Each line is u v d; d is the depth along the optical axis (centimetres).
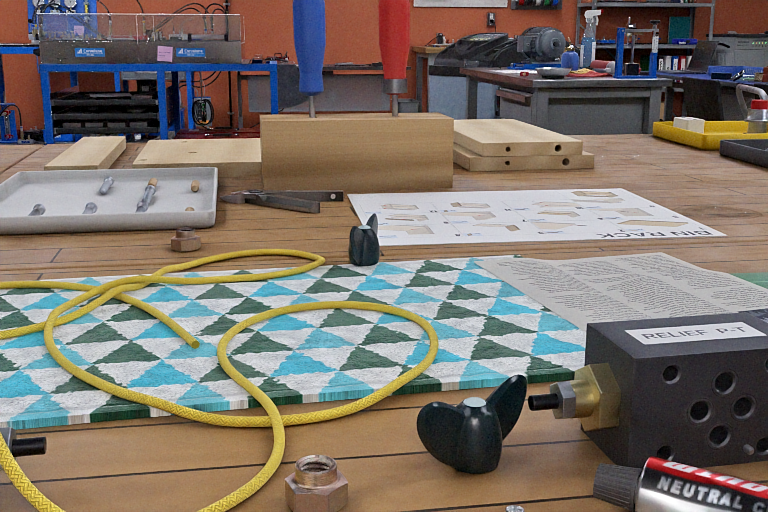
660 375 31.9
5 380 40.1
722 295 53.5
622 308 51.4
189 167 97.1
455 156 108.5
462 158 105.2
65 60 468.9
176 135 506.5
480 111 545.9
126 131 479.7
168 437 35.6
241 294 53.3
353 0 827.9
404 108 816.4
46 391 38.9
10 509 30.2
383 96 773.6
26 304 51.1
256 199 82.4
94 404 37.6
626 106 378.9
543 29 451.6
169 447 34.7
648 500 27.9
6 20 782.8
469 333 46.6
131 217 71.2
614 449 33.5
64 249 65.7
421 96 848.3
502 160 102.8
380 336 46.1
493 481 32.2
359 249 58.2
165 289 54.1
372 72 846.2
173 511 30.1
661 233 71.2
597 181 95.8
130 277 53.3
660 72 667.8
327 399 39.0
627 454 32.4
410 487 31.7
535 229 72.5
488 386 40.6
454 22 848.1
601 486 29.2
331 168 89.1
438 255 64.3
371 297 52.8
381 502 30.7
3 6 779.8
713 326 34.9
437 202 83.7
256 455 34.1
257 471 32.9
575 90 368.4
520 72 389.3
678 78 611.1
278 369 41.6
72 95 489.5
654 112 375.9
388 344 44.9
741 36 834.1
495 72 423.5
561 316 49.2
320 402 39.0
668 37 874.7
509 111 403.7
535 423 36.9
